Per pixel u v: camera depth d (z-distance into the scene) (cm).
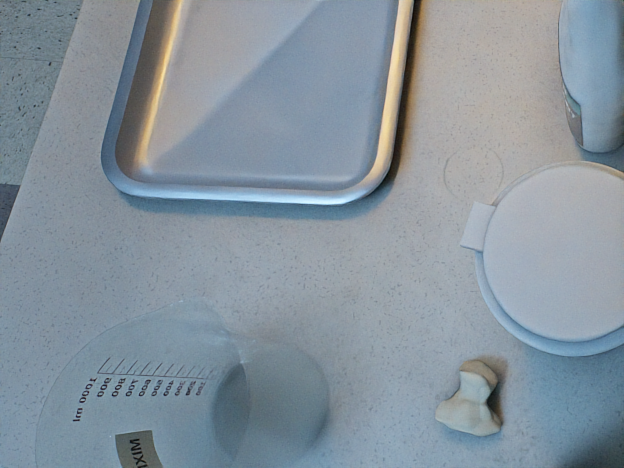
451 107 59.3
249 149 58.4
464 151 58.0
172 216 57.3
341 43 61.0
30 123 159.8
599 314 37.0
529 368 52.7
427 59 60.7
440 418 49.7
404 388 52.6
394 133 56.7
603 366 52.5
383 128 56.8
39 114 160.3
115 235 57.1
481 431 49.9
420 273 55.1
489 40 61.0
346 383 52.9
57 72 163.3
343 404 52.5
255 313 54.7
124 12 63.1
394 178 57.6
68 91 61.0
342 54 60.7
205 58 61.0
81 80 61.3
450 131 58.6
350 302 54.7
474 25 61.5
